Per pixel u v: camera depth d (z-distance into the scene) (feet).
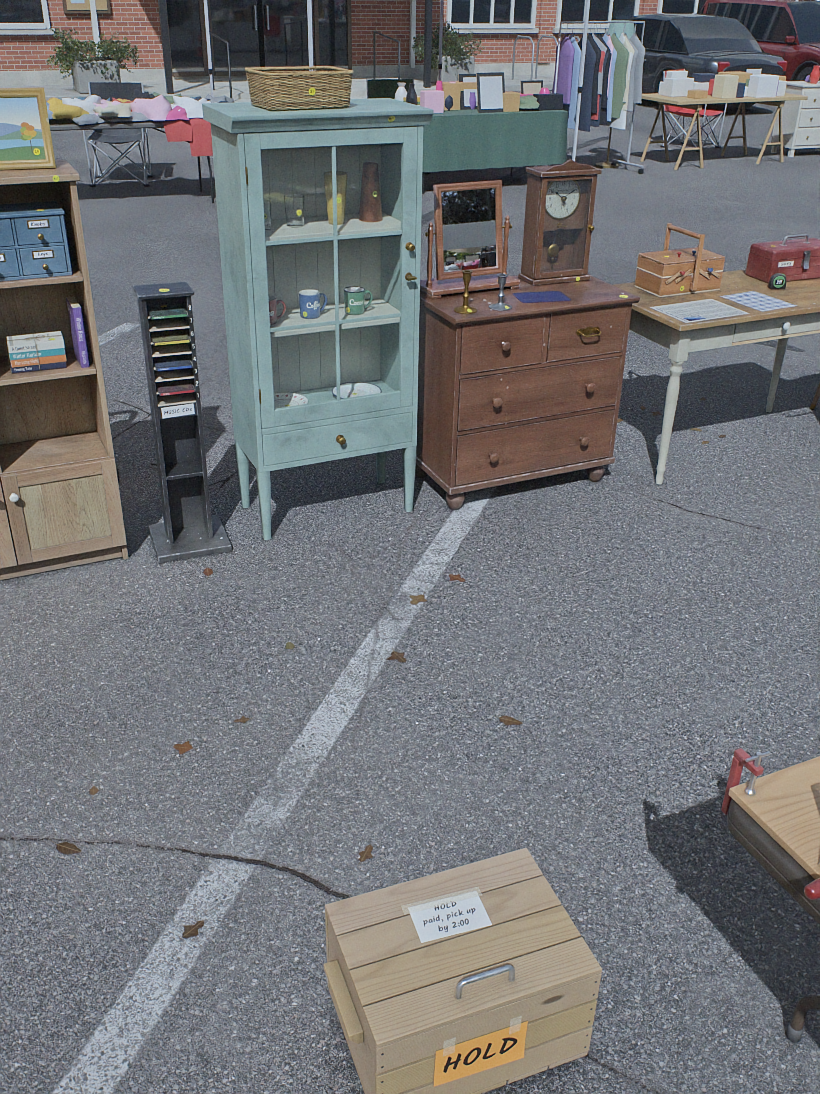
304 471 14.880
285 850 8.457
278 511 13.763
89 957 7.508
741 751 5.634
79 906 7.914
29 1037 6.938
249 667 10.669
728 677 10.671
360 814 8.835
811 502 14.300
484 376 12.983
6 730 9.719
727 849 8.558
